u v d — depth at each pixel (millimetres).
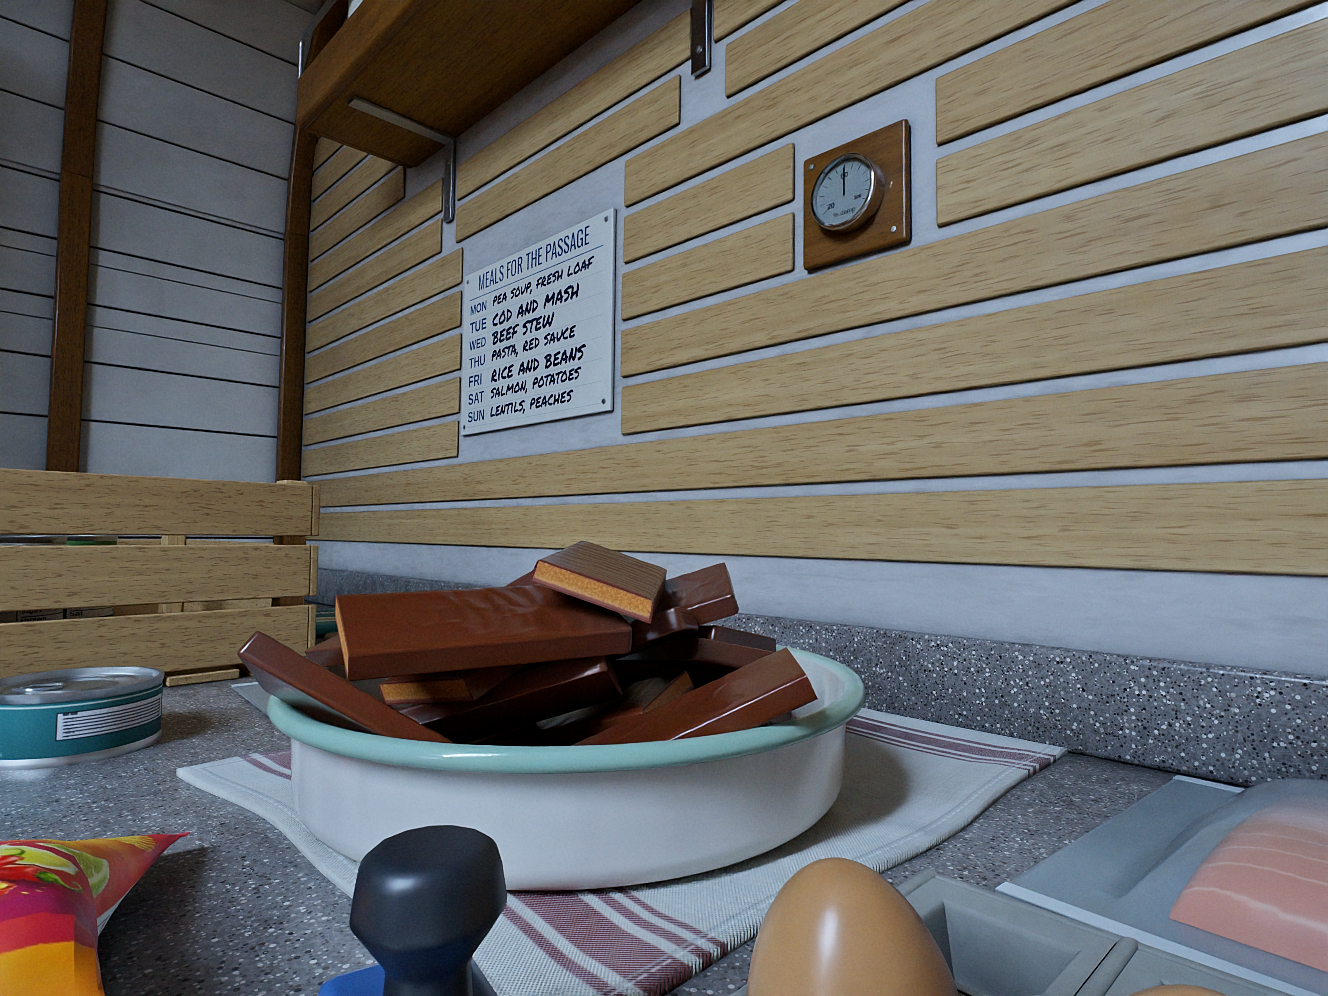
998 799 359
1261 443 387
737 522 636
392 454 1120
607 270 772
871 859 283
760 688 277
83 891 173
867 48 564
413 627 291
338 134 1022
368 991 155
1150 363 424
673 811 257
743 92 657
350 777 268
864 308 557
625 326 757
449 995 140
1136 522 425
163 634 591
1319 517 369
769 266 623
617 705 350
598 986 202
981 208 497
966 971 199
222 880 268
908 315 533
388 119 974
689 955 217
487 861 143
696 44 691
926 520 515
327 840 278
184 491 604
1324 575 368
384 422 1145
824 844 299
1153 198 426
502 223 933
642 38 757
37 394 1157
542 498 847
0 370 1128
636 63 756
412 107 955
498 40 823
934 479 517
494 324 925
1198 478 409
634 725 307
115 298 1230
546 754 241
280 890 261
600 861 250
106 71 1202
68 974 142
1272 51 390
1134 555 425
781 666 292
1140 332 428
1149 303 425
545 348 845
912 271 531
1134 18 437
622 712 335
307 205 1422
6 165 1140
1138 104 434
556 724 354
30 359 1153
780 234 616
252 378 1370
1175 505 412
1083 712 432
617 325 766
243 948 224
